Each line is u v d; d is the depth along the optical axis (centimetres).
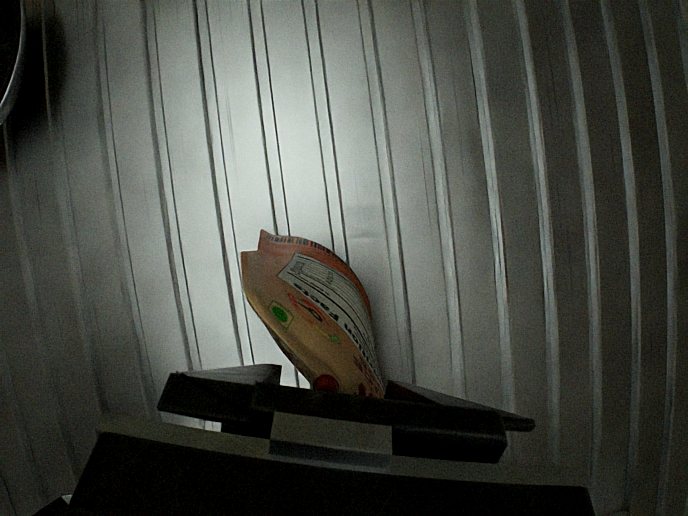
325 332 20.7
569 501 9.3
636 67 37.1
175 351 37.2
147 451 9.0
